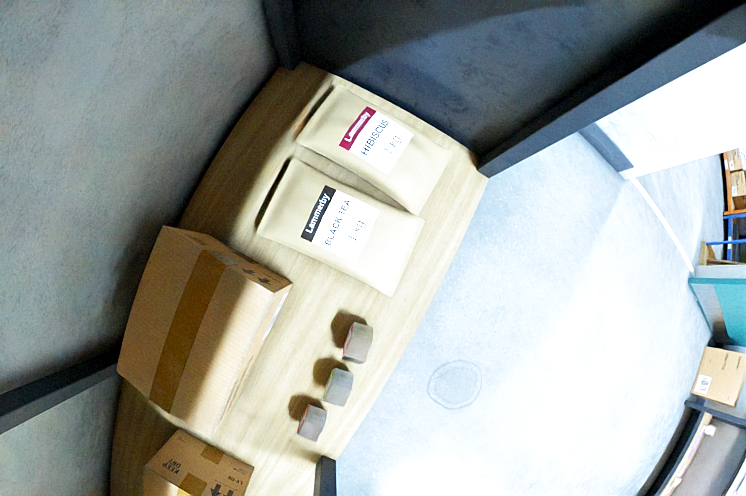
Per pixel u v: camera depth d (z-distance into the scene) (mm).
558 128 351
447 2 295
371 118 526
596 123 787
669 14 101
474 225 812
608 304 868
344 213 508
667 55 127
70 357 316
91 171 270
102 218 332
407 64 471
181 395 363
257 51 500
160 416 513
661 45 129
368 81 583
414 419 768
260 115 575
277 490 535
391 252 531
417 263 597
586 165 881
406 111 611
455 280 799
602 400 855
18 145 127
